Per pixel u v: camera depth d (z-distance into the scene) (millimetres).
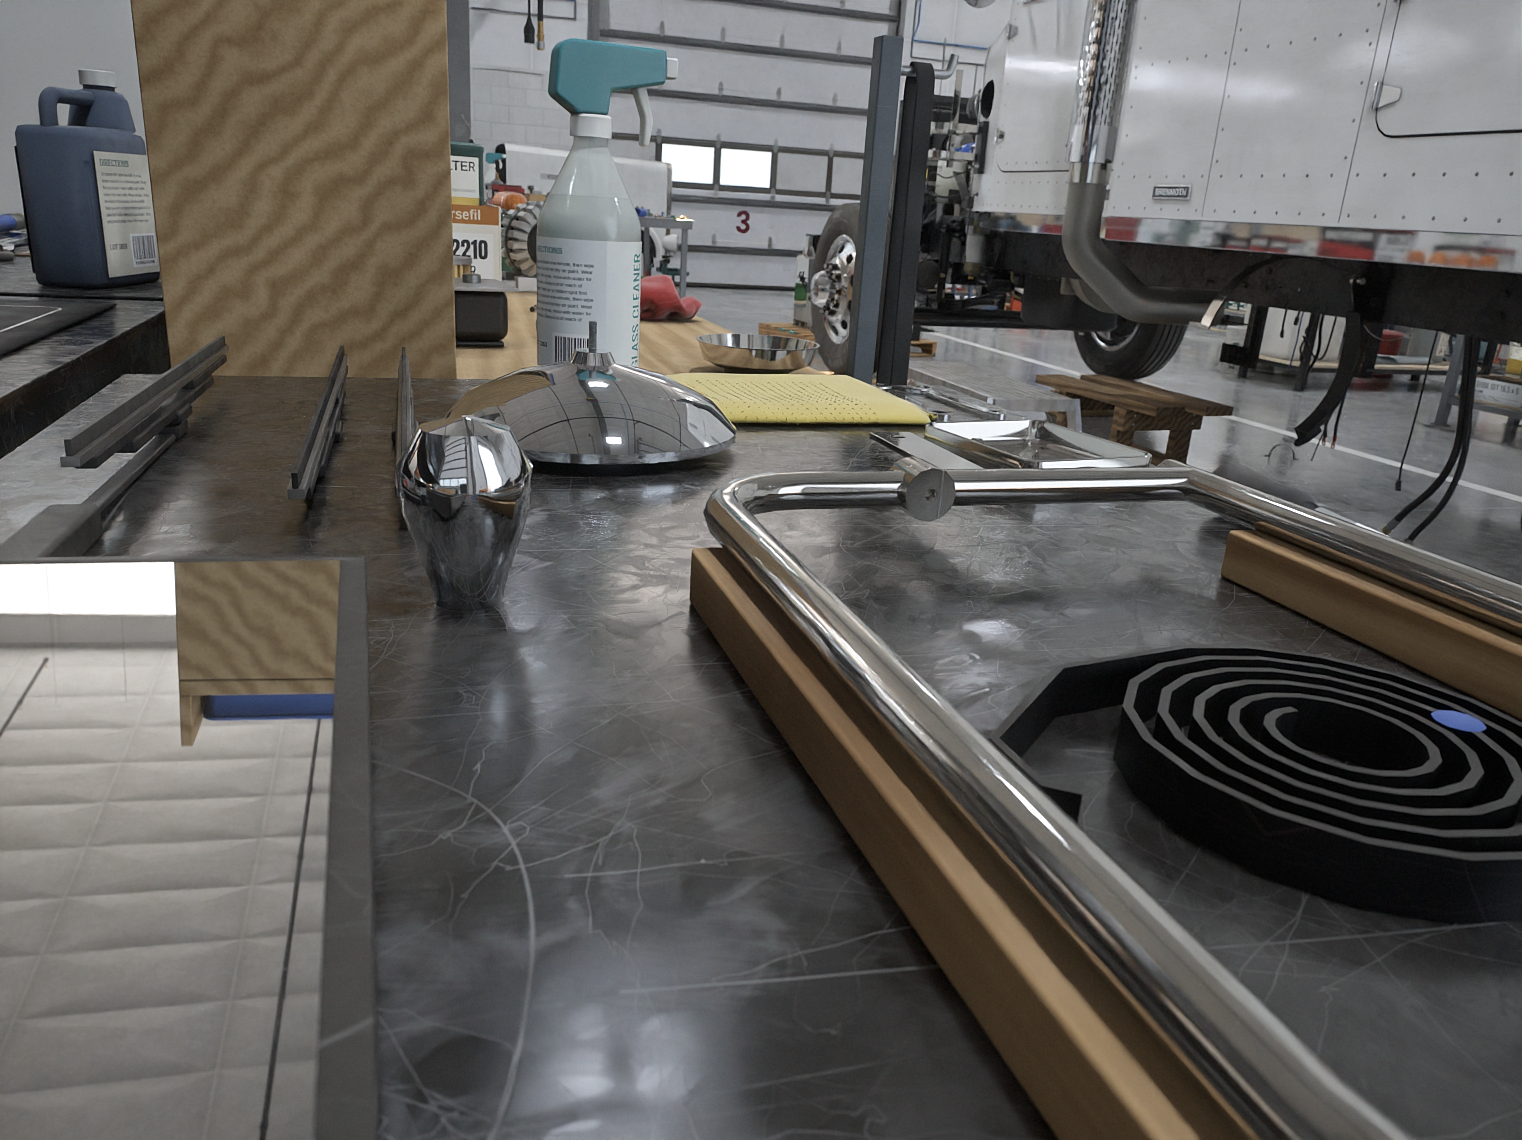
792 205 14452
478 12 12749
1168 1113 185
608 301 913
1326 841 289
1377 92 2892
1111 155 4127
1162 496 595
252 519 553
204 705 249
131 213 1571
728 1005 239
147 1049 151
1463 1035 244
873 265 1198
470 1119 205
